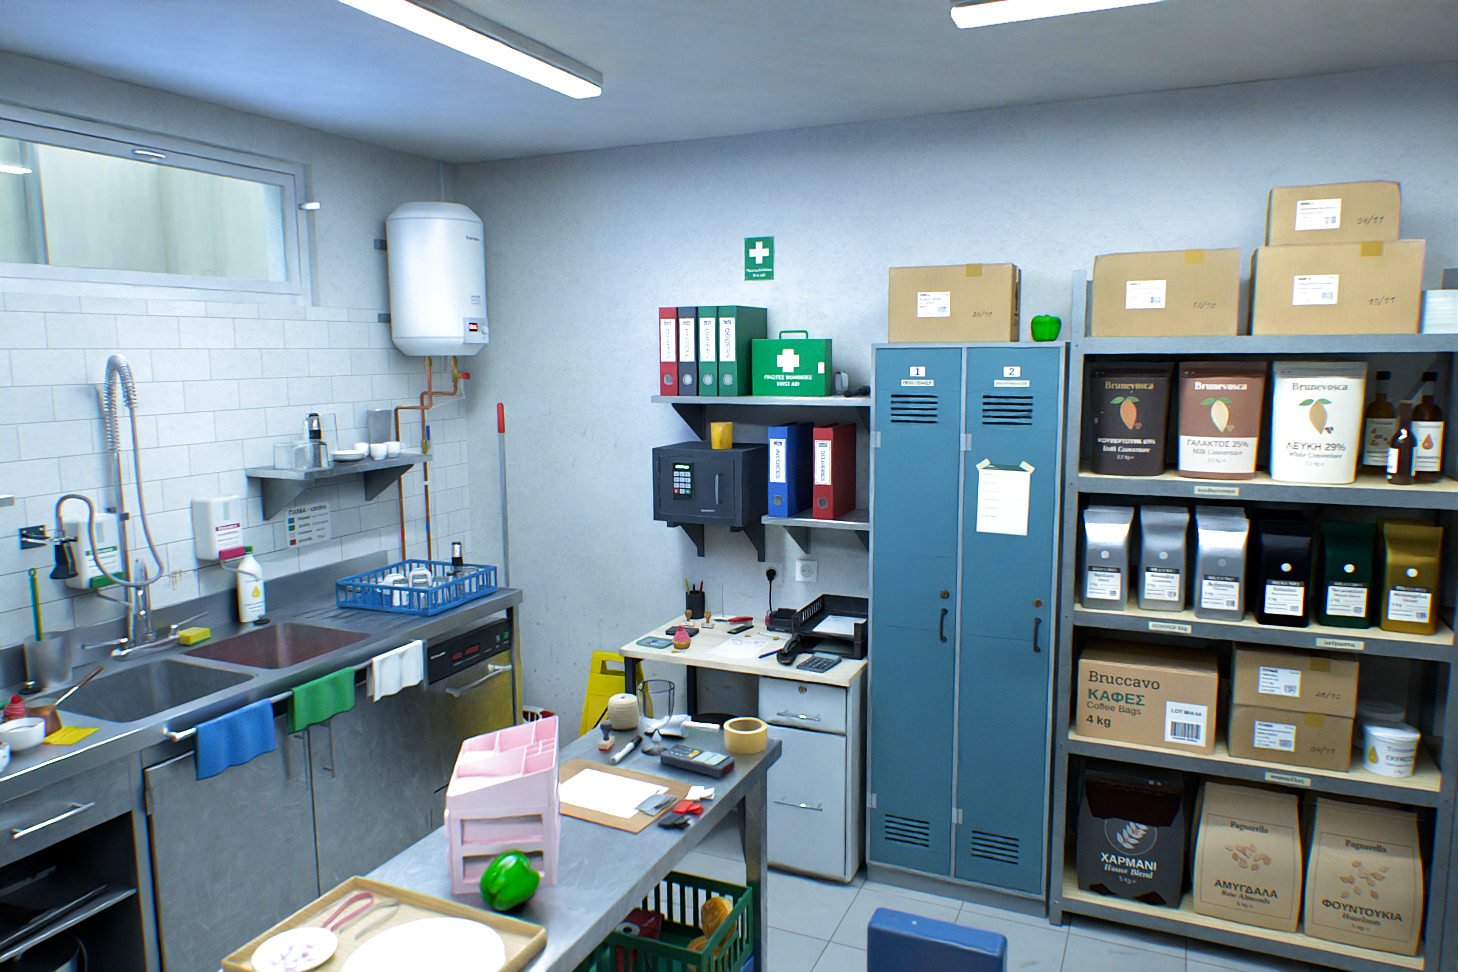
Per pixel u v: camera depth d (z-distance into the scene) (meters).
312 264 3.583
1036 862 3.093
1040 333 3.049
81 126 2.827
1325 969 2.859
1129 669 2.937
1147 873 2.996
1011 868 3.128
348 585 3.447
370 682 2.970
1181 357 3.161
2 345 2.628
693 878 2.366
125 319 2.931
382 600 3.403
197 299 3.186
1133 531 3.284
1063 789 3.024
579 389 4.091
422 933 1.532
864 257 3.538
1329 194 2.633
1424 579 2.644
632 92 3.065
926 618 3.141
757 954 2.348
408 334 3.722
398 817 3.157
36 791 2.144
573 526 4.187
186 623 3.064
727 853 3.547
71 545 2.769
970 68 2.831
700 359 3.534
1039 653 3.010
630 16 2.371
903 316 3.146
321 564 3.651
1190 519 3.209
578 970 2.270
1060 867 3.058
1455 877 2.630
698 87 3.013
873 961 1.628
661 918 2.393
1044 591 2.981
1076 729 3.024
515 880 1.592
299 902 2.807
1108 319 2.855
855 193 3.523
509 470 4.286
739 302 3.754
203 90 3.002
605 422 4.060
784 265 3.664
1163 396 2.846
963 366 2.996
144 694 2.860
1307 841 2.908
